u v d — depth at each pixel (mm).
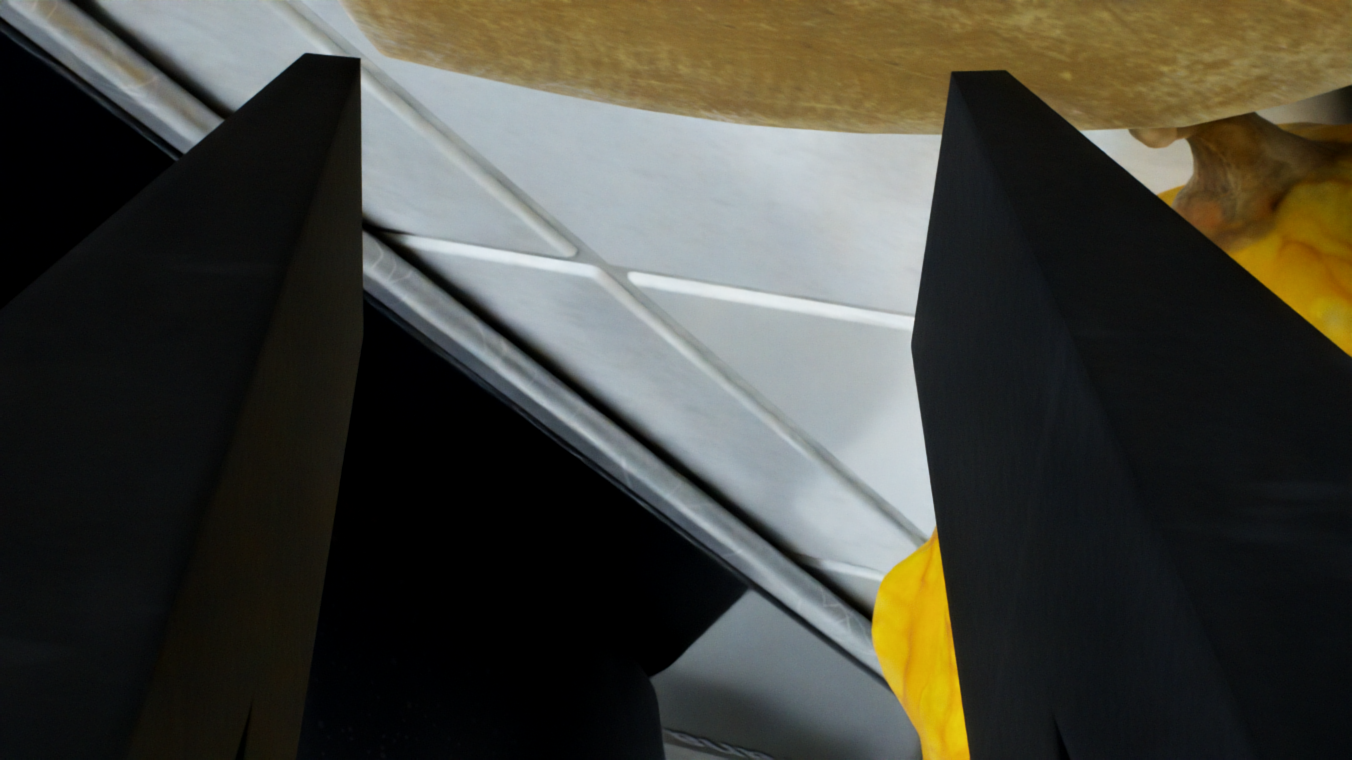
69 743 65
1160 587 73
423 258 353
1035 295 84
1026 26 166
